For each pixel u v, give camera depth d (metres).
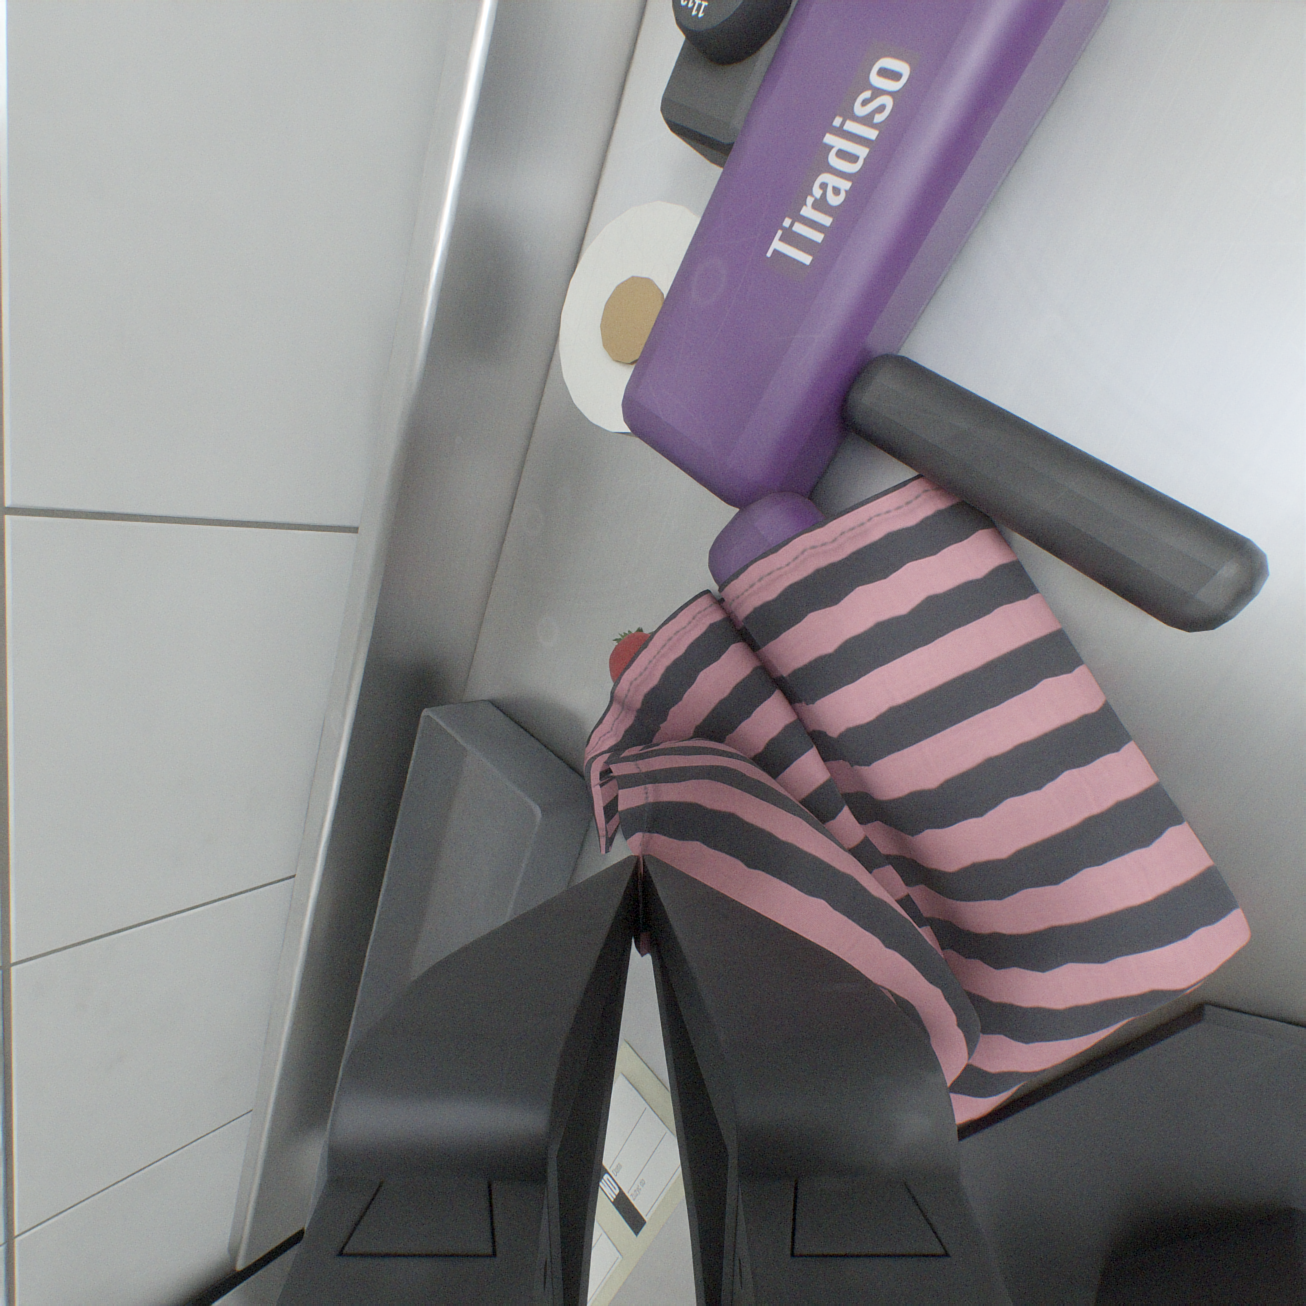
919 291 0.189
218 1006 0.400
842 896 0.168
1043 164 0.184
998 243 0.192
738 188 0.193
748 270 0.193
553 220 0.273
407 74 0.246
